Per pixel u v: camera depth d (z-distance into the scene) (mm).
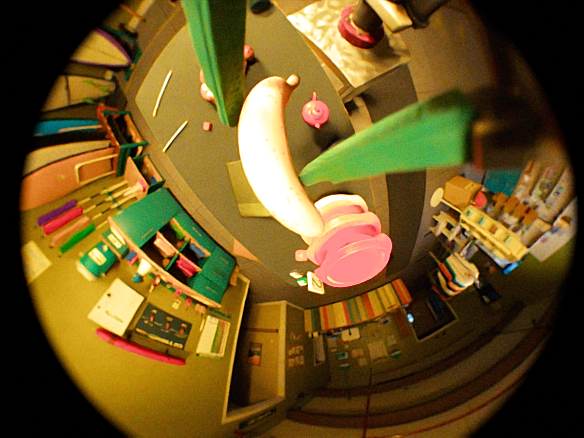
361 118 838
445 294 1231
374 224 274
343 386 1649
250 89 233
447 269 1225
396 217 1504
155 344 391
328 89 242
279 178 65
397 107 709
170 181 1068
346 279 291
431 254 2209
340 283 298
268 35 121
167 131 251
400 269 2545
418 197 1307
